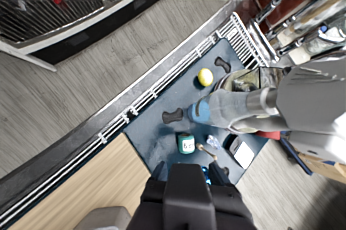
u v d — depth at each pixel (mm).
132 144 293
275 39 449
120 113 327
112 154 270
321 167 1263
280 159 1517
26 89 1042
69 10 933
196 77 350
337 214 1571
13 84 1033
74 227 246
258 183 1420
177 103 329
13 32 856
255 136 374
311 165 1330
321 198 1560
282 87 95
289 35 481
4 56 1044
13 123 1009
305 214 1495
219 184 93
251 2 459
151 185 84
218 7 1548
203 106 206
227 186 83
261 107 108
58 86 1083
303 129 69
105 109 315
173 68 383
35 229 237
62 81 1093
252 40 446
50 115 1051
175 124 322
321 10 401
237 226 51
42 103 1050
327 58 371
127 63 1228
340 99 64
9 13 793
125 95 329
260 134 338
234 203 63
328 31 437
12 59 1049
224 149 347
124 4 1069
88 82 1133
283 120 81
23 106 1028
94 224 222
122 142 277
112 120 322
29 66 1062
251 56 471
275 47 446
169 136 315
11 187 270
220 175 99
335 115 62
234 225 51
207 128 342
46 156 282
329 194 1586
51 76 1081
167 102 323
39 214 239
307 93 77
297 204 1491
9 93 1023
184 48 383
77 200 250
